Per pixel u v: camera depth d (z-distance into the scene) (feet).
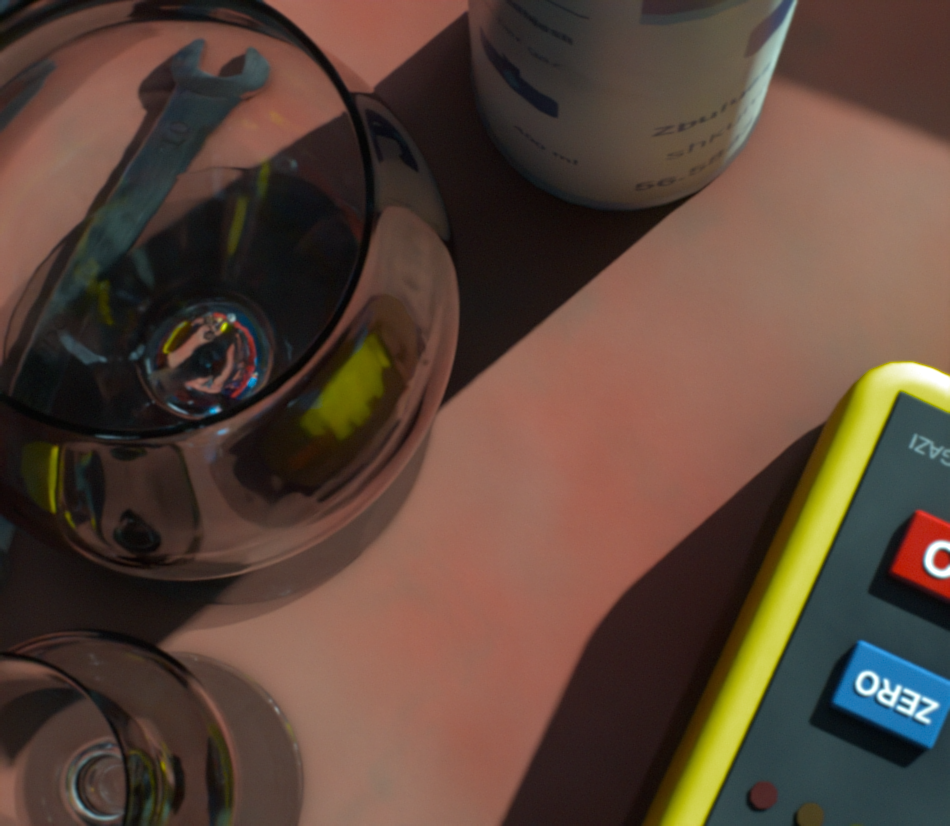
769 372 1.548
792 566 1.423
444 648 1.522
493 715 1.514
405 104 1.586
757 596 1.433
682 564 1.528
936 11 1.588
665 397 1.547
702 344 1.552
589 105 1.340
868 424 1.434
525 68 1.335
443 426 1.547
